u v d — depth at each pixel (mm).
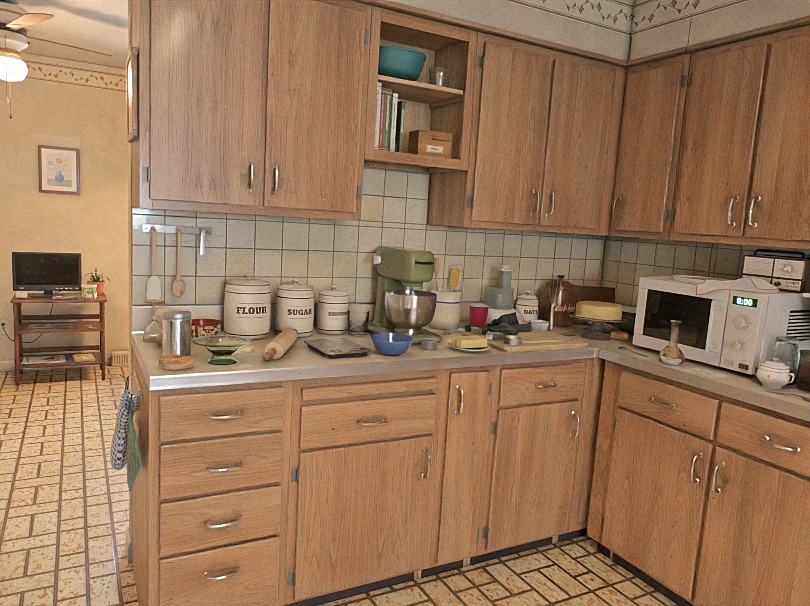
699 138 2437
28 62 4580
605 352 2474
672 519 2226
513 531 2456
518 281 3046
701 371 2184
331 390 1966
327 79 2112
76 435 3606
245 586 1937
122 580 2254
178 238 2222
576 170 2708
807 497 1812
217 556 1877
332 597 2205
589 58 2678
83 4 3322
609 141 2796
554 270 3147
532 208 2623
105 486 2986
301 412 1939
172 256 2254
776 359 1996
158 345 2062
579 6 2566
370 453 2081
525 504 2465
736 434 2005
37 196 4738
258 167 2046
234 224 2342
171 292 2271
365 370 2002
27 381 4593
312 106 2101
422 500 2216
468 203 2482
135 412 2141
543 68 2539
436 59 2627
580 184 2732
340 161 2180
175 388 1722
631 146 2735
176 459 1772
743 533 1989
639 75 2691
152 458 1755
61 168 4773
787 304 2138
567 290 2947
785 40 2138
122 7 3332
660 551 2274
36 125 4665
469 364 2201
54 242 4840
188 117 1919
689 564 2166
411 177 2673
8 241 4693
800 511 1830
